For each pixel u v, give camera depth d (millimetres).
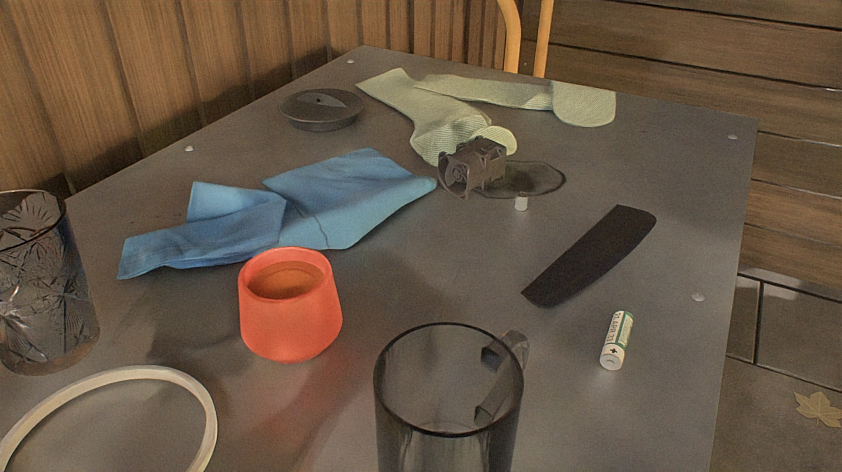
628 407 389
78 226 543
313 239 500
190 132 821
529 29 1899
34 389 392
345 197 578
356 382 401
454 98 798
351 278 490
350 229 512
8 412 377
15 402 383
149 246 497
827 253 1835
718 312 464
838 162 1697
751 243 1924
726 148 692
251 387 396
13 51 593
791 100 1673
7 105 599
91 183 700
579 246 525
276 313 374
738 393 1586
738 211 583
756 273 1994
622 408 388
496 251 523
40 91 618
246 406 384
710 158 672
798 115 1684
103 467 347
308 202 570
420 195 580
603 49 1829
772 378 1630
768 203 1839
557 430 373
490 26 1699
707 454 361
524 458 357
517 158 664
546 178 629
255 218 521
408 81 834
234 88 872
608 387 402
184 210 567
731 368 1657
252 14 857
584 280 484
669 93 1807
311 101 726
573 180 626
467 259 513
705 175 640
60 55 630
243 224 518
